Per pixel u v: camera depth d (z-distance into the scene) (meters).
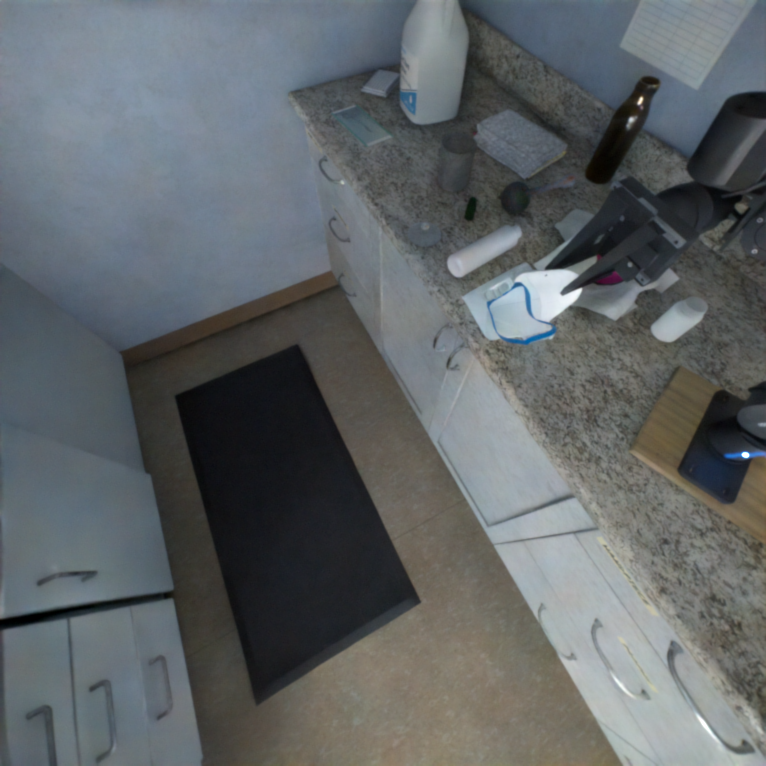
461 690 1.147
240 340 1.767
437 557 1.326
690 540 0.526
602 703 0.937
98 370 1.370
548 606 0.999
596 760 1.075
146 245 1.300
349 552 1.324
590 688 0.969
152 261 1.358
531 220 0.843
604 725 0.991
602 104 0.894
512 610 1.247
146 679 0.915
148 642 0.975
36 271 1.201
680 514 0.542
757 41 0.640
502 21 1.068
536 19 0.975
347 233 1.284
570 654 0.999
